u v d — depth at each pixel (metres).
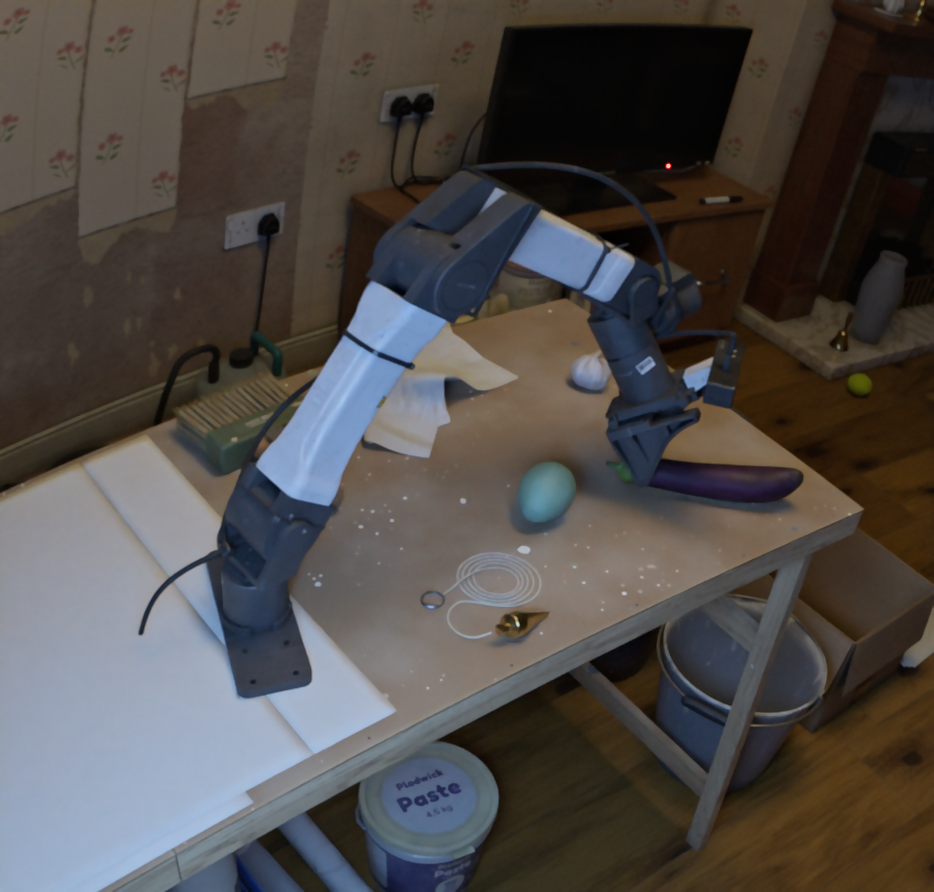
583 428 1.325
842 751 2.147
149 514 1.102
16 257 1.715
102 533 1.073
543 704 2.057
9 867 0.842
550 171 2.201
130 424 2.265
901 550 2.561
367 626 1.069
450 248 0.839
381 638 1.064
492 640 1.091
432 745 1.730
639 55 2.049
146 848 0.883
